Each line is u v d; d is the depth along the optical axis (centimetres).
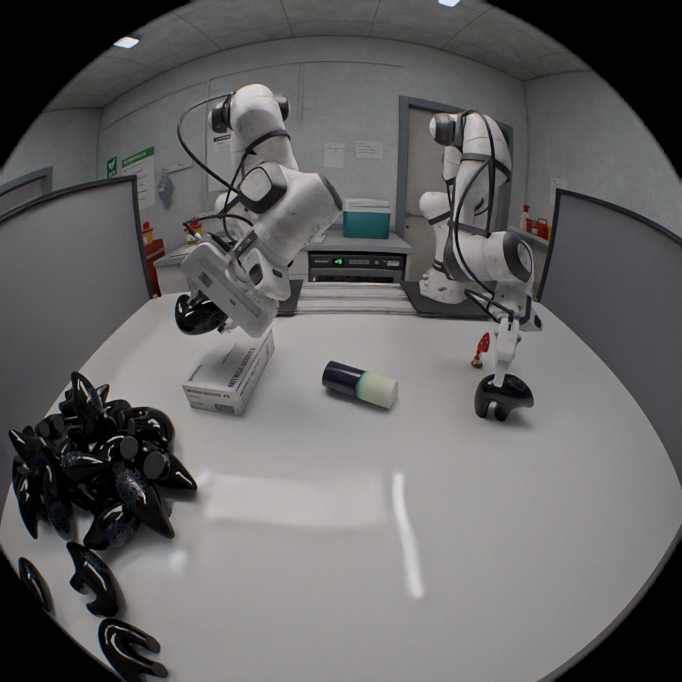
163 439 37.6
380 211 155.9
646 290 41.2
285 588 25.7
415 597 24.2
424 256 220.3
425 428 49.4
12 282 26.0
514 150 145.0
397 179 174.3
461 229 46.7
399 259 153.8
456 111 131.8
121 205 70.2
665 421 31.9
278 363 65.7
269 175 33.5
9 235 19.2
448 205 73.5
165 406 51.9
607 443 39.4
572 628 9.9
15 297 28.4
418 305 88.4
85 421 31.9
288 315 86.5
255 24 58.2
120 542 23.1
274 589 25.4
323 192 33.4
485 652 14.0
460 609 21.4
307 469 42.2
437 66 104.9
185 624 17.8
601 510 26.8
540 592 19.4
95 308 67.8
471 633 17.6
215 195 176.6
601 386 56.7
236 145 56.2
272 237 36.6
